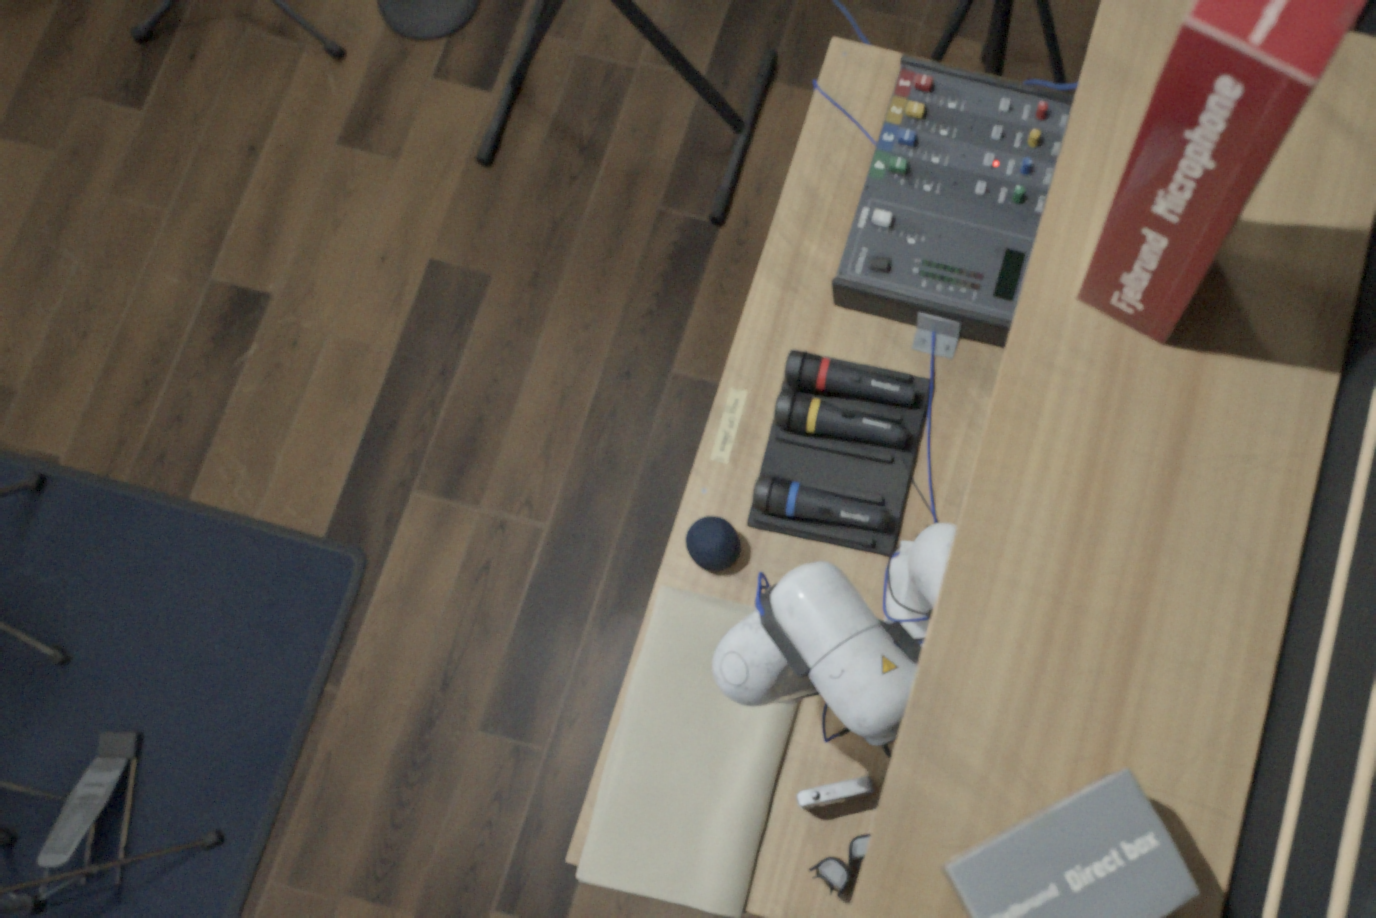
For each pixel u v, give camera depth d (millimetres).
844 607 786
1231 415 648
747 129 2168
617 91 2213
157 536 2042
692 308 2130
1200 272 571
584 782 1968
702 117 2203
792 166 1298
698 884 1139
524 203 2169
